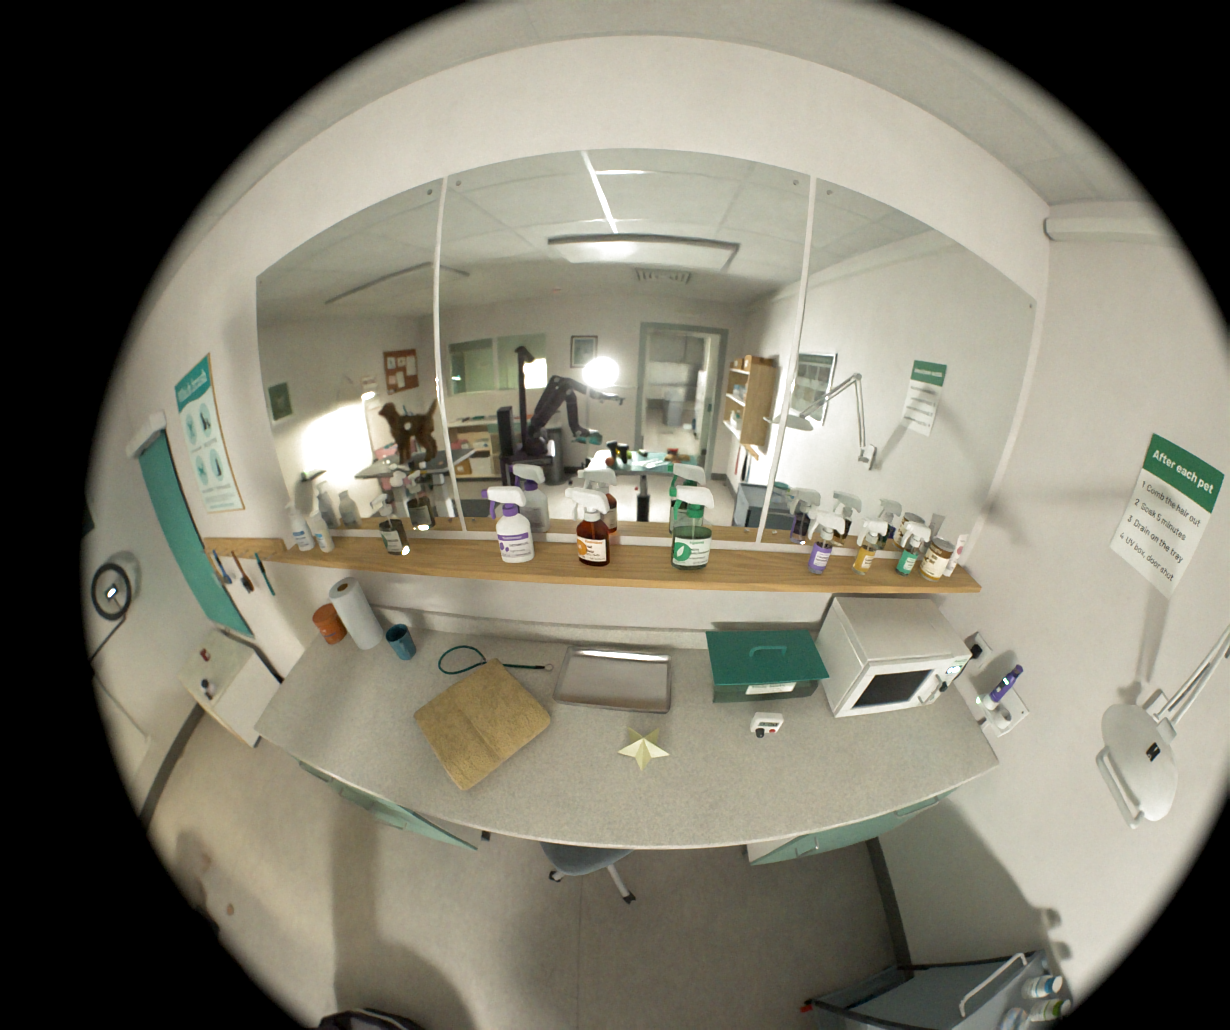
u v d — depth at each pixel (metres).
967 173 0.265
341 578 0.826
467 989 0.447
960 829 0.675
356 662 0.757
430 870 0.840
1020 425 0.639
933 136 0.225
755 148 0.331
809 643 0.910
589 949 0.734
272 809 0.651
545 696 0.813
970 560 0.886
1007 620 0.715
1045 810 0.407
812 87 0.208
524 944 0.695
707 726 0.790
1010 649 0.689
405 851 0.866
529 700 0.720
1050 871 0.292
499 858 0.989
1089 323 0.306
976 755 0.662
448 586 0.864
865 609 0.849
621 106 0.262
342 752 0.521
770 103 0.253
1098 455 0.394
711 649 0.873
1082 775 0.341
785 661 0.851
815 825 0.571
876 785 0.639
